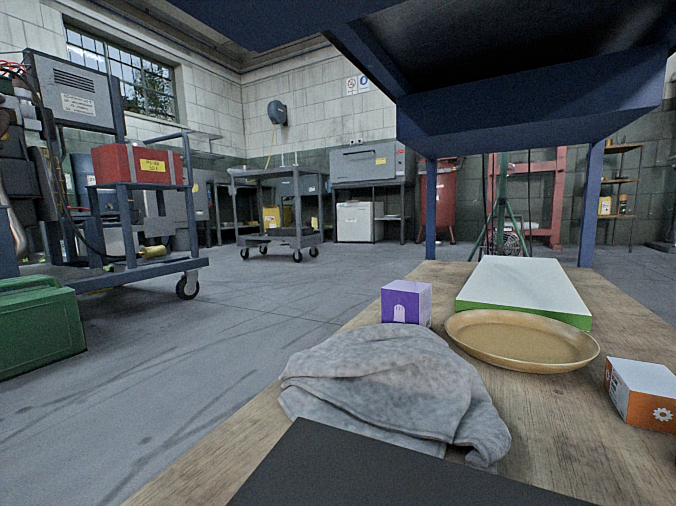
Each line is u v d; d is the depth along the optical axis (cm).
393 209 413.6
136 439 63.5
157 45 375.8
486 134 92.6
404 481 20.2
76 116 167.1
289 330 117.7
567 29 68.0
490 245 199.9
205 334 116.6
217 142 467.0
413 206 390.4
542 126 84.9
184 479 30.7
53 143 158.9
